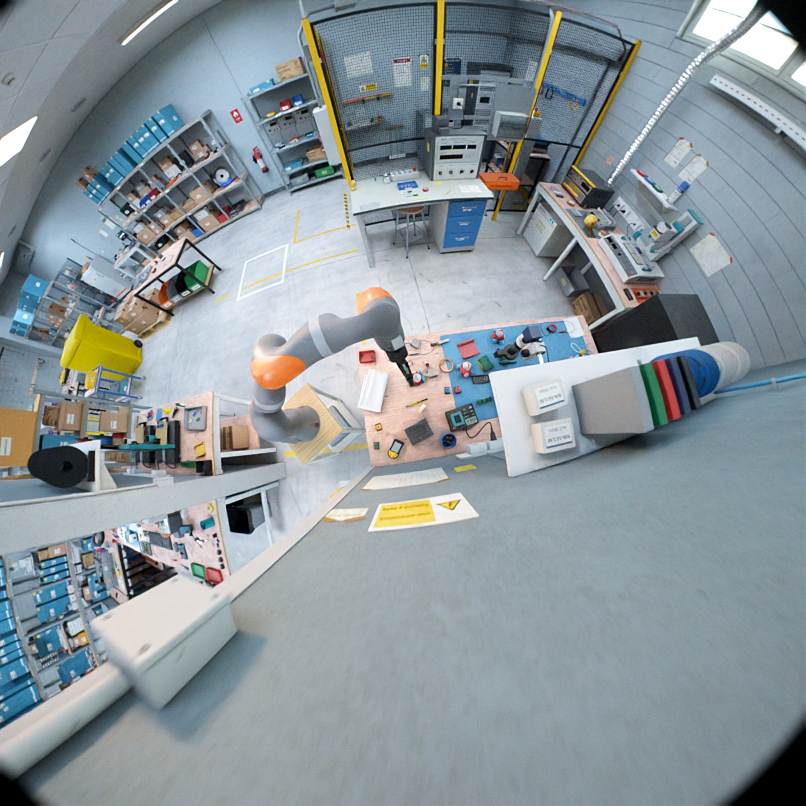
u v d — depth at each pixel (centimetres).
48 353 228.7
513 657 7.3
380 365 123.0
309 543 29.8
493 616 11.3
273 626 12.1
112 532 122.1
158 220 265.1
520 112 94.0
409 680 7.4
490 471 58.2
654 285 104.9
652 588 6.6
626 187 94.3
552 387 45.5
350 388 204.7
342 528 35.6
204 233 313.7
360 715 5.2
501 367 112.8
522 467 46.9
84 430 103.5
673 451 23.1
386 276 227.0
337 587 18.4
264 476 161.2
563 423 43.3
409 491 55.5
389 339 62.4
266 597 16.0
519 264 209.2
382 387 114.6
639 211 94.0
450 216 168.7
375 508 45.4
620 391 31.9
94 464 48.5
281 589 17.6
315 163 253.1
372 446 114.2
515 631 9.2
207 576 99.4
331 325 55.9
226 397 144.9
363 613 14.2
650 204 81.6
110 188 145.4
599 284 171.7
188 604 9.4
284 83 125.4
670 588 5.6
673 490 14.5
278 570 21.5
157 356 270.5
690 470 15.5
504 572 16.2
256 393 69.5
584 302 168.3
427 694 6.2
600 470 31.5
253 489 158.3
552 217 156.6
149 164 163.8
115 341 230.5
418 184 155.3
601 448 44.1
